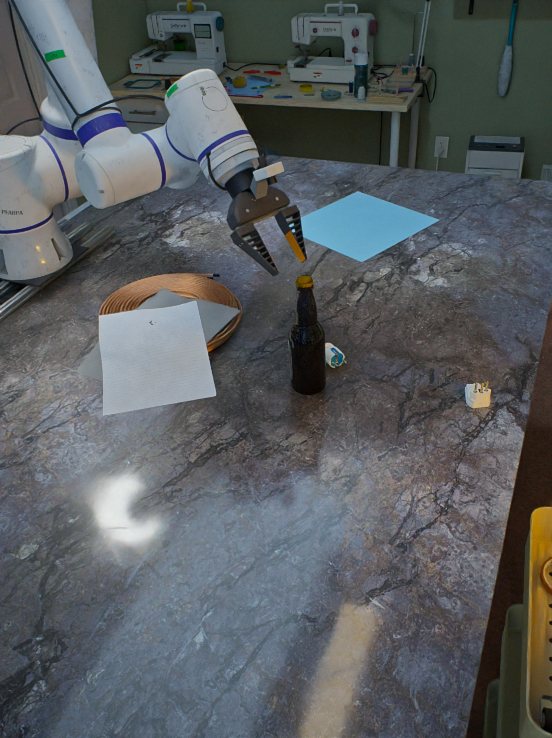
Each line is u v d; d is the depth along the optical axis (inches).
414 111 139.67
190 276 61.67
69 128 59.61
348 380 50.48
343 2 126.85
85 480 43.87
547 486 87.25
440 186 77.39
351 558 37.93
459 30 131.98
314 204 75.49
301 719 31.13
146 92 135.76
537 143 139.16
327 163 84.91
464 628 34.22
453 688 31.86
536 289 58.96
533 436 94.56
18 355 55.48
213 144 43.25
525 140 139.62
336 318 57.15
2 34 114.87
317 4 138.15
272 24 143.56
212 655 33.84
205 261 66.42
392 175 80.71
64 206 136.60
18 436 47.62
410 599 35.69
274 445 45.44
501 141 133.72
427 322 55.91
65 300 62.02
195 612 35.80
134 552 39.11
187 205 77.22
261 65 147.44
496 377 49.78
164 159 46.37
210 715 31.51
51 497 42.87
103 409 49.39
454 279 61.07
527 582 43.67
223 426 47.23
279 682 32.56
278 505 41.28
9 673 33.72
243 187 44.09
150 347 53.05
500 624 72.48
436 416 46.80
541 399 100.58
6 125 119.14
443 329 54.99
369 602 35.68
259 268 64.70
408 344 53.64
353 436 45.69
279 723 31.04
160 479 43.56
